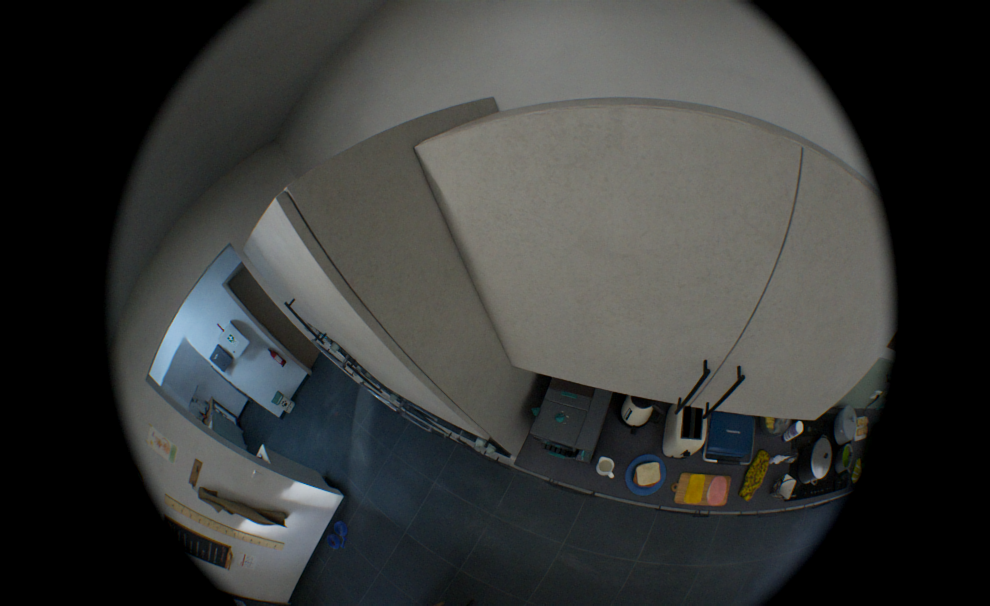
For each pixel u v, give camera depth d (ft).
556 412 2.983
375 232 1.175
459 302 1.882
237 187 2.768
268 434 8.640
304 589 2.741
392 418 8.062
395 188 1.215
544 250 1.425
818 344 0.659
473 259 1.763
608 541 3.895
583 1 0.727
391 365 1.754
